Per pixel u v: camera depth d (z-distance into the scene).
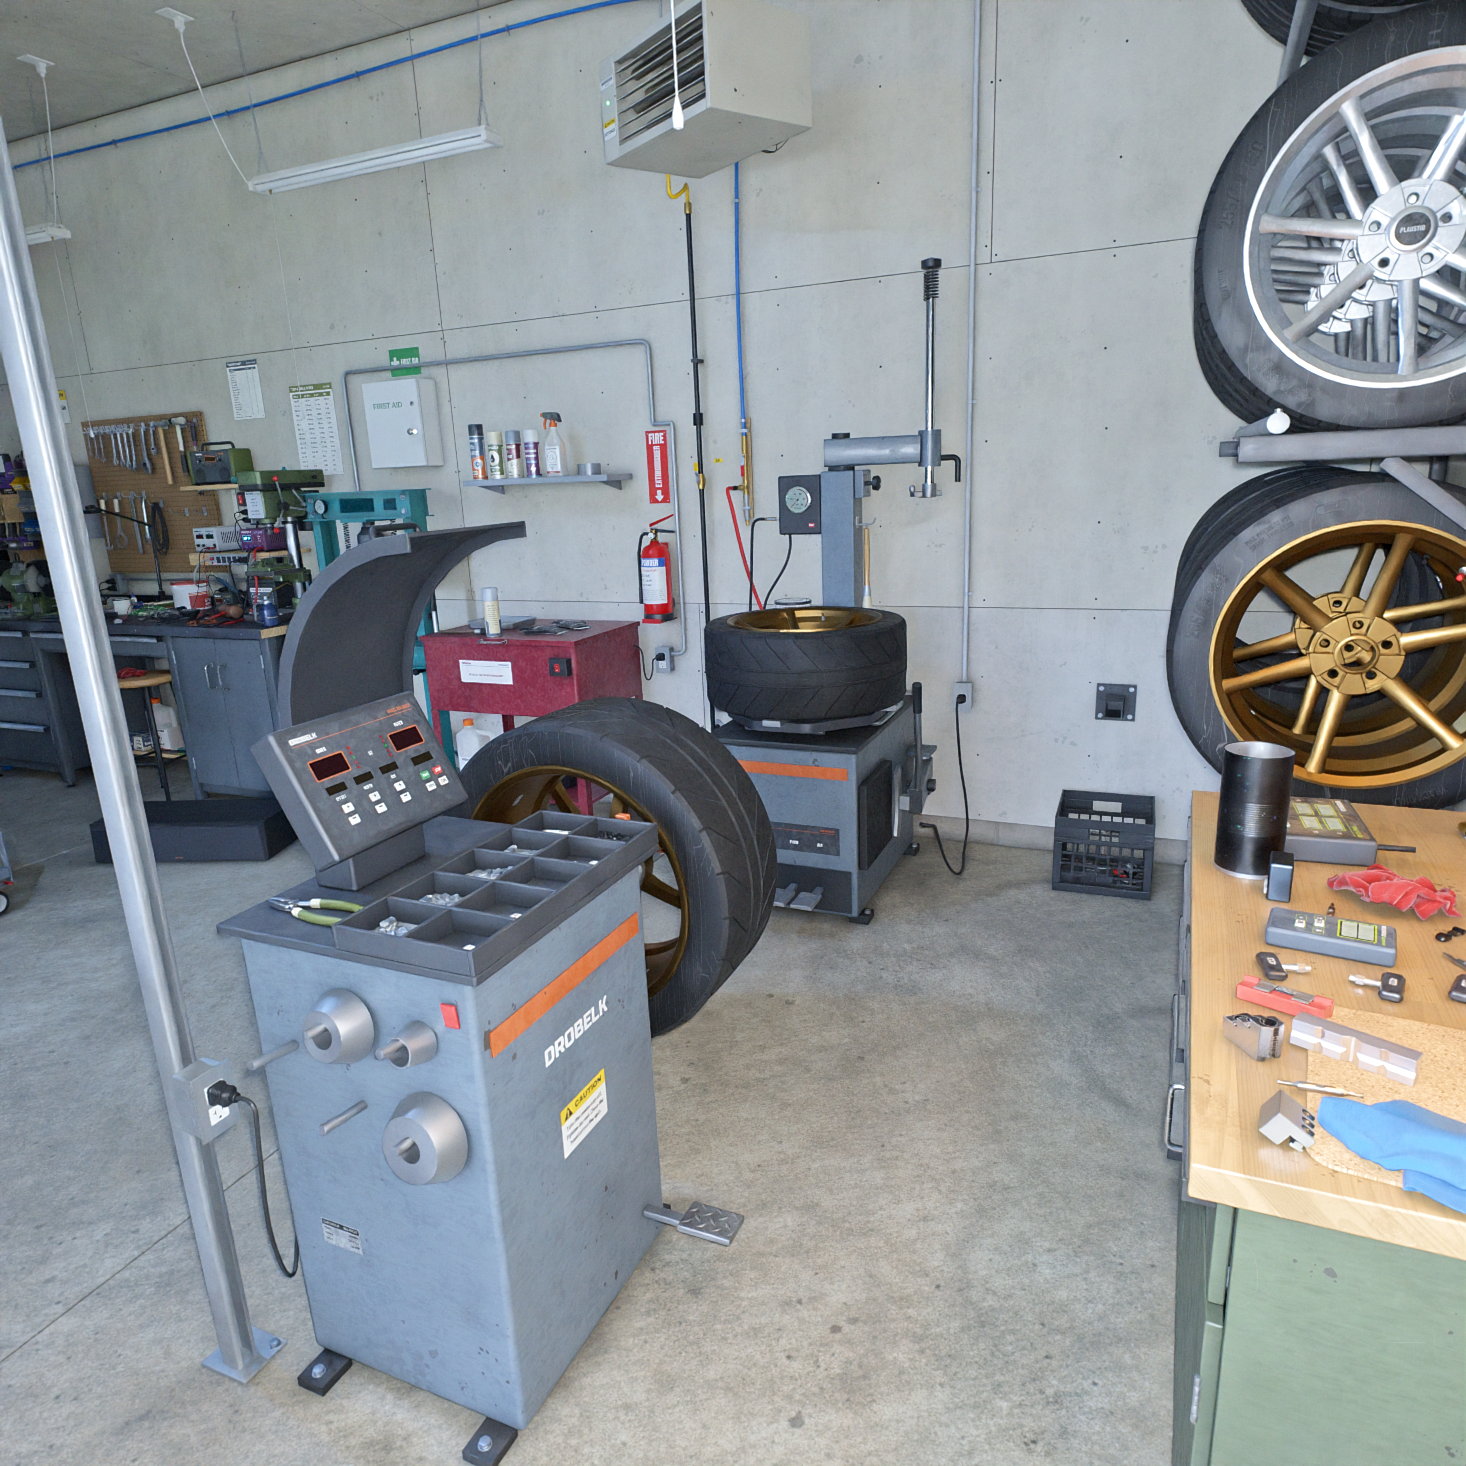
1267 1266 0.962
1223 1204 0.984
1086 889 3.572
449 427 4.634
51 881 4.129
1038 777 3.923
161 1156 2.380
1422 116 1.946
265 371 4.998
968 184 3.490
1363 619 2.027
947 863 3.627
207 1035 2.902
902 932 3.345
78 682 1.467
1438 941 1.357
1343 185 2.034
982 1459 1.571
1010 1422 1.630
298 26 4.135
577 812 2.246
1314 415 1.892
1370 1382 0.950
